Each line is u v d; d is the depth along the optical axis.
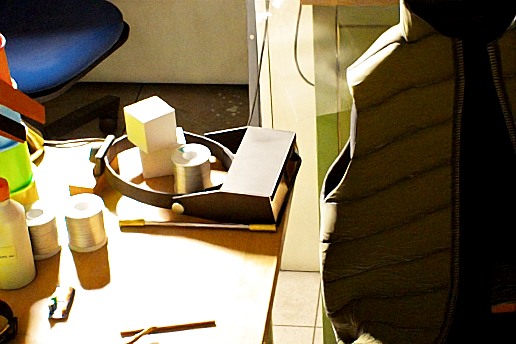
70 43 2.925
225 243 1.729
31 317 1.619
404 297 1.995
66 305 1.619
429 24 1.807
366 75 1.830
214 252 1.714
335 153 2.206
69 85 2.899
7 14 3.095
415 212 1.909
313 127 2.694
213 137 1.904
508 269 2.182
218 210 1.759
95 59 2.963
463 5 1.841
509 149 1.887
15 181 1.728
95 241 1.728
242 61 3.591
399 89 1.832
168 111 1.829
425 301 1.978
